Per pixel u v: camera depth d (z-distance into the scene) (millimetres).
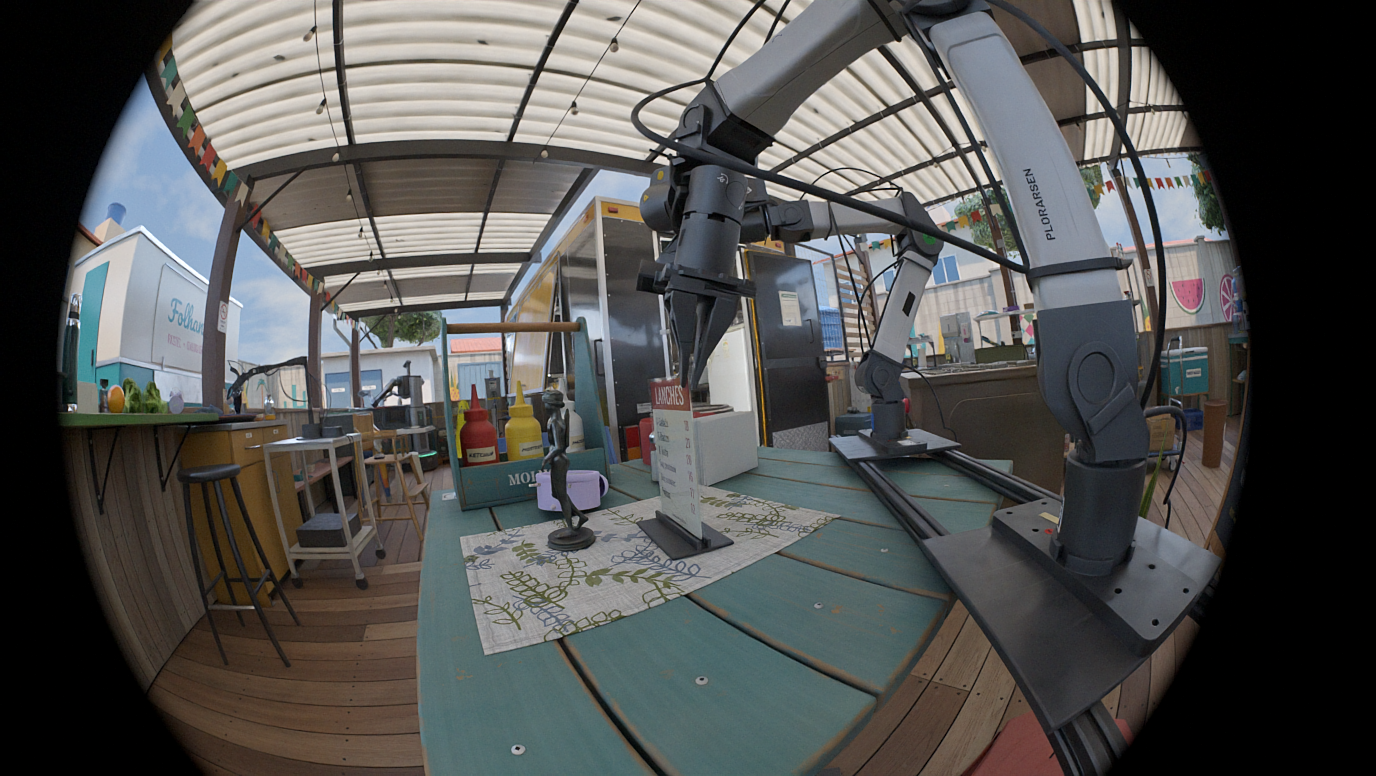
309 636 801
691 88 1970
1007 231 5967
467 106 1779
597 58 1604
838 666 142
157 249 905
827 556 273
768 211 587
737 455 603
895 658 133
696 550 318
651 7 1240
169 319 1338
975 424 1016
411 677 792
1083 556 84
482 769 85
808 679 139
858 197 3723
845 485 456
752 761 93
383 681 727
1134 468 64
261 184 1437
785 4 209
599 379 2603
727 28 1430
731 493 500
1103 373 81
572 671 166
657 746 109
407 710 633
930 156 2583
